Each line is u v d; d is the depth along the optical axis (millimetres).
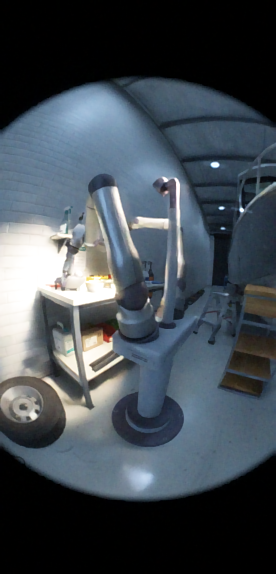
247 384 938
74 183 1070
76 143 876
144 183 2075
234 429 536
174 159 3158
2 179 469
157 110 1479
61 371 1186
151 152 2089
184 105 1157
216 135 1938
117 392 1054
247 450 288
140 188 2005
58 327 1120
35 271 958
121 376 1283
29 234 850
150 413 677
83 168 1088
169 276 603
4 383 572
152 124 1895
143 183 2051
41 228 931
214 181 4381
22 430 299
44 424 429
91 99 570
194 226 5522
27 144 470
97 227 545
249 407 699
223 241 10537
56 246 1094
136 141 1642
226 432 535
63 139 733
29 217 809
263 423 458
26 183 673
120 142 1372
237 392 910
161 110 1467
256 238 1517
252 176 1582
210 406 847
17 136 324
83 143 942
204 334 2338
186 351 1809
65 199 1048
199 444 496
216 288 9842
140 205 2081
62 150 797
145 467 354
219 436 519
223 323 2852
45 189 845
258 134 1125
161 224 901
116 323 1764
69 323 1310
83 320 1467
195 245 5889
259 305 856
